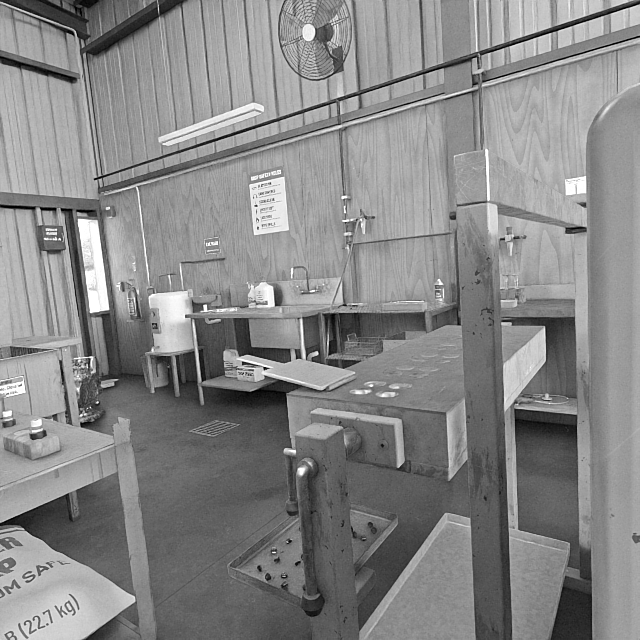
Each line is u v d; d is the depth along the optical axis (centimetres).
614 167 17.5
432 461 77.5
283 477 278.0
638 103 16.8
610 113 17.4
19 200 531.4
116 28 541.0
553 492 236.2
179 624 166.4
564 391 320.8
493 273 54.4
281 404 430.3
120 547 217.9
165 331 490.6
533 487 242.8
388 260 383.3
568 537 198.5
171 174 513.5
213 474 290.1
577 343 156.7
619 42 292.4
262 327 390.6
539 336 143.7
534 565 160.0
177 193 520.2
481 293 54.8
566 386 319.7
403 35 370.4
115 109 595.3
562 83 296.5
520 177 66.7
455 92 331.8
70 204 578.9
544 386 327.8
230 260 487.4
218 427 378.4
